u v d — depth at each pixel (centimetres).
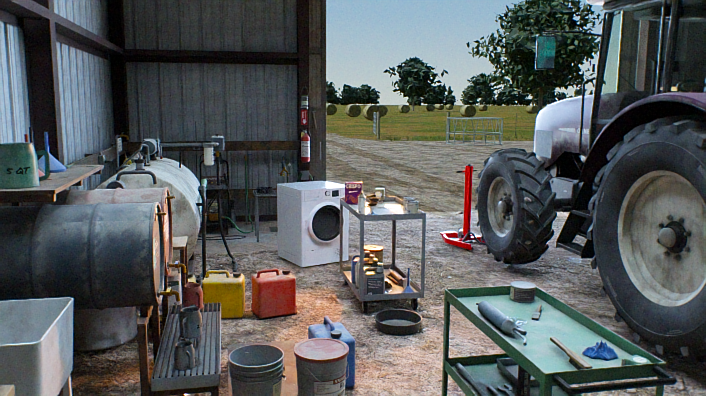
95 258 305.6
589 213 531.8
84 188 666.6
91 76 713.8
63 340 264.3
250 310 518.8
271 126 895.6
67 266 303.1
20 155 296.4
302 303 537.7
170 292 342.1
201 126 877.2
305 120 883.6
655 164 408.1
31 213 313.0
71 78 619.7
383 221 913.4
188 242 513.4
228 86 874.9
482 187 688.5
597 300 550.4
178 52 835.1
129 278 310.5
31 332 280.0
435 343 449.6
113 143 844.2
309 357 333.4
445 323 291.8
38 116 490.4
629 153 429.5
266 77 886.3
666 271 418.9
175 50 833.9
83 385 379.9
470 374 289.3
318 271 640.1
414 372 400.9
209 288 490.6
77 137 638.6
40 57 484.2
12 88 445.5
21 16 460.0
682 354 416.5
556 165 683.5
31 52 482.4
